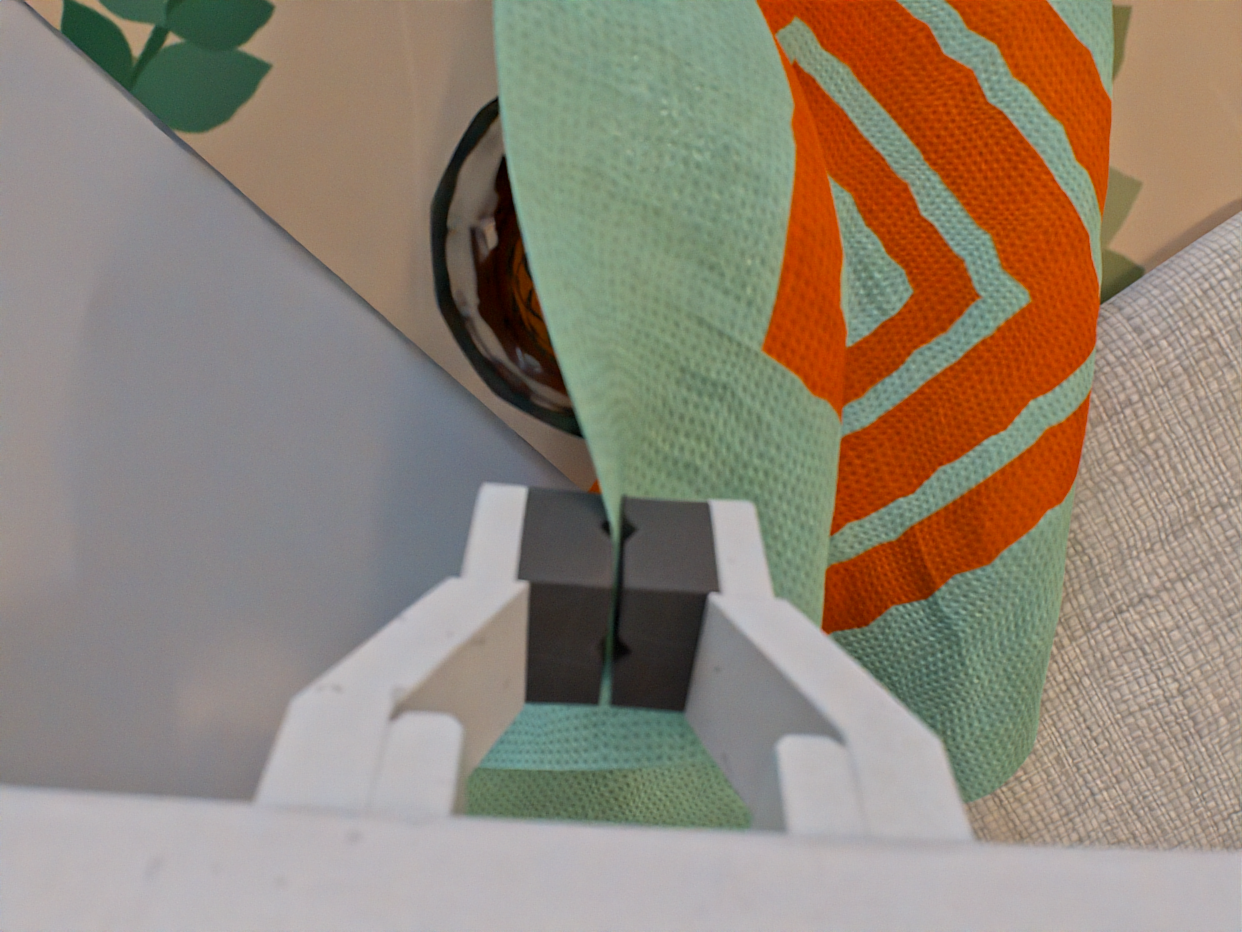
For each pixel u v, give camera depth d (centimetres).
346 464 19.8
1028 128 17.0
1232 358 18.6
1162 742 19.8
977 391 17.3
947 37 17.6
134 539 20.0
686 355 11.8
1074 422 16.9
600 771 20.8
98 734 20.6
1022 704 17.7
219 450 19.7
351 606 20.3
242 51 18.5
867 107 18.5
